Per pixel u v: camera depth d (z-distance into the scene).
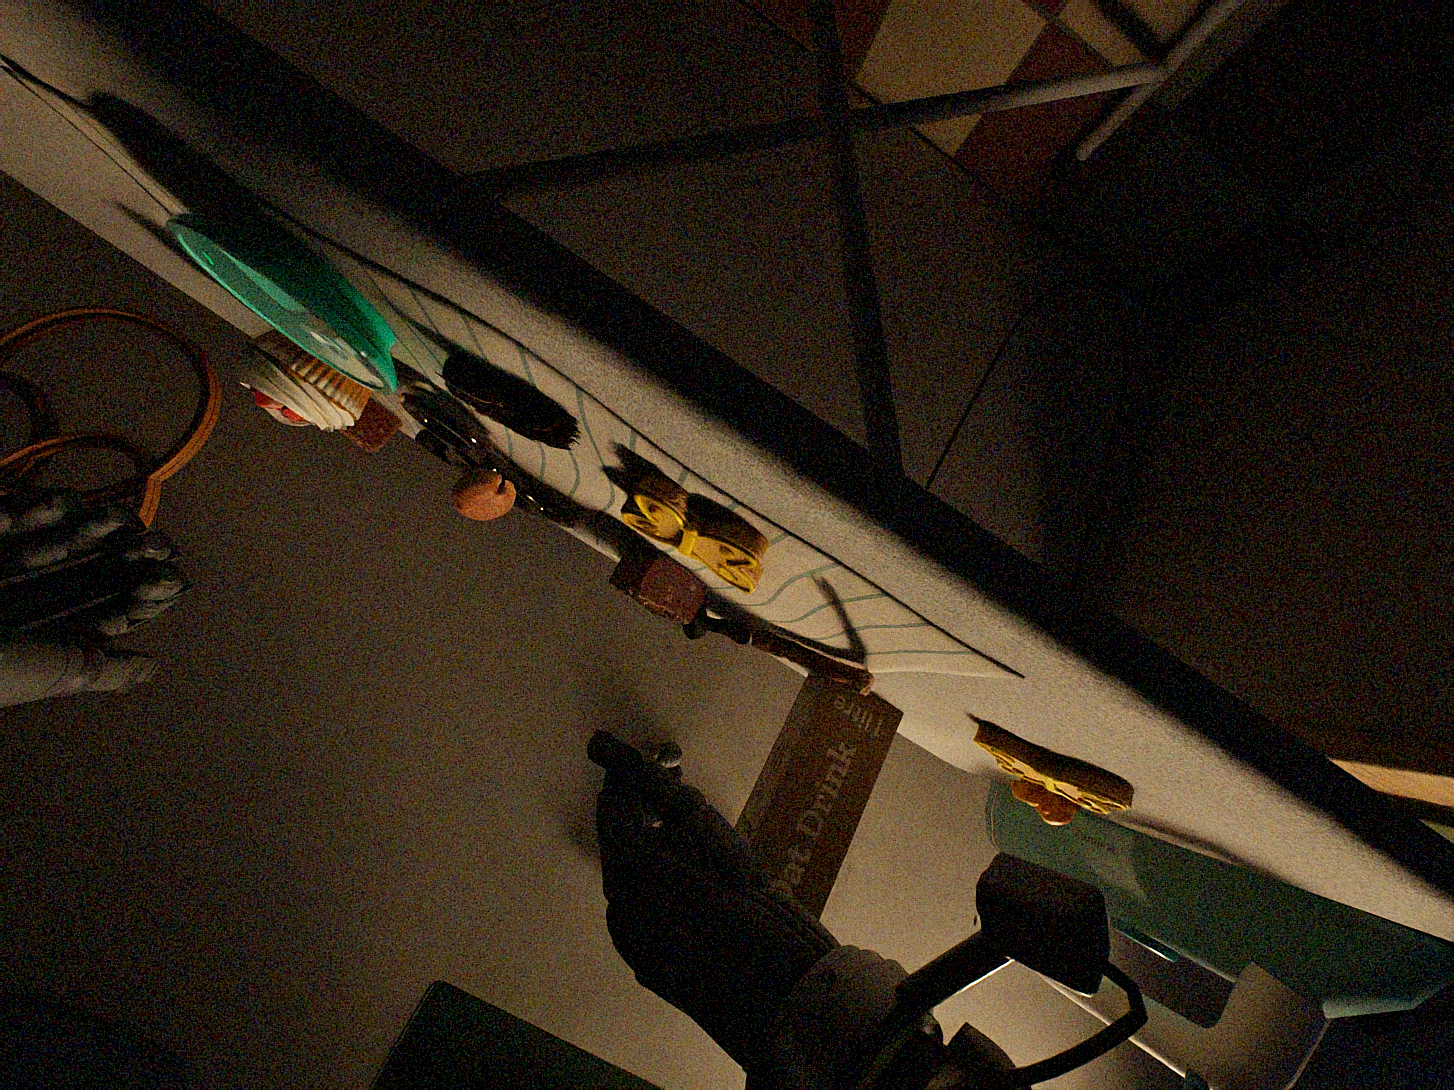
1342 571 0.507
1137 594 0.698
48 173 0.318
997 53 0.730
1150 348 0.899
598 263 0.675
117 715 0.470
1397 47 0.565
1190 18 0.619
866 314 0.377
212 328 0.551
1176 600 0.644
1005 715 0.281
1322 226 0.715
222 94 0.151
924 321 0.788
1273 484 0.616
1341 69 0.596
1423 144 0.612
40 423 0.439
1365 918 0.292
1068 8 0.661
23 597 0.185
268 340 0.306
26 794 0.445
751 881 0.187
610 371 0.169
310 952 0.469
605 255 0.680
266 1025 0.452
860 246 0.387
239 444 0.535
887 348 0.761
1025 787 0.376
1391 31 0.558
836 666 0.354
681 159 0.443
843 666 0.351
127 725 0.470
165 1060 0.410
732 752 0.593
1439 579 0.442
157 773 0.468
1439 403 0.512
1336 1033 0.713
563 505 0.396
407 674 0.531
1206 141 0.703
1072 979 0.118
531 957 0.508
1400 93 0.589
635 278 0.683
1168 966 0.672
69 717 0.462
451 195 0.160
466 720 0.536
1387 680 0.436
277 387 0.303
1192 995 0.672
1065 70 0.711
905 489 0.179
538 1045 0.434
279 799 0.486
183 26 0.150
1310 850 0.222
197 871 0.462
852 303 0.385
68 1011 0.410
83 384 0.513
